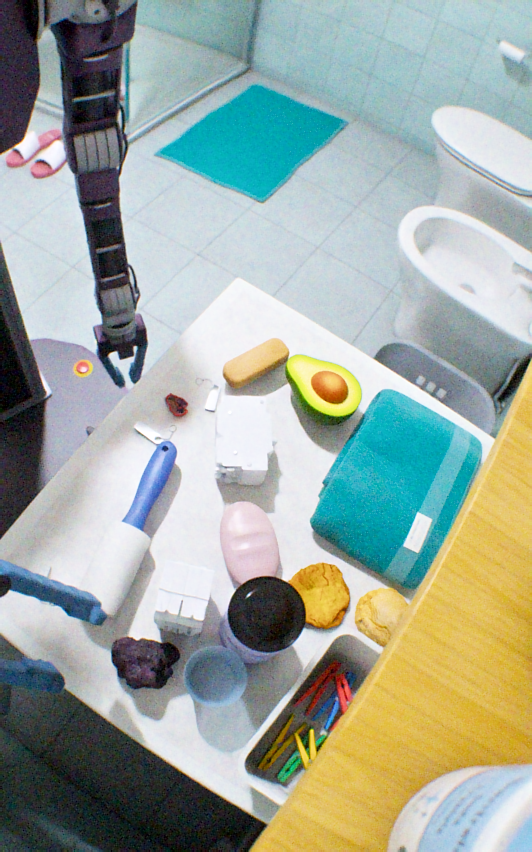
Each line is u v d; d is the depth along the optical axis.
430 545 0.707
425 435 0.757
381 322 1.990
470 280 1.771
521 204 1.810
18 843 0.662
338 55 2.312
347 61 2.315
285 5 2.220
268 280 2.003
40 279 1.892
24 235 1.969
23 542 0.687
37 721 1.323
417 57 2.119
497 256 1.722
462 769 0.294
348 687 0.643
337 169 2.325
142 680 0.595
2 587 0.445
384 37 2.121
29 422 1.390
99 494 0.727
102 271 1.016
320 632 0.690
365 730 0.305
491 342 1.621
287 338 0.863
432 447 0.753
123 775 1.298
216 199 2.150
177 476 0.751
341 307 1.994
